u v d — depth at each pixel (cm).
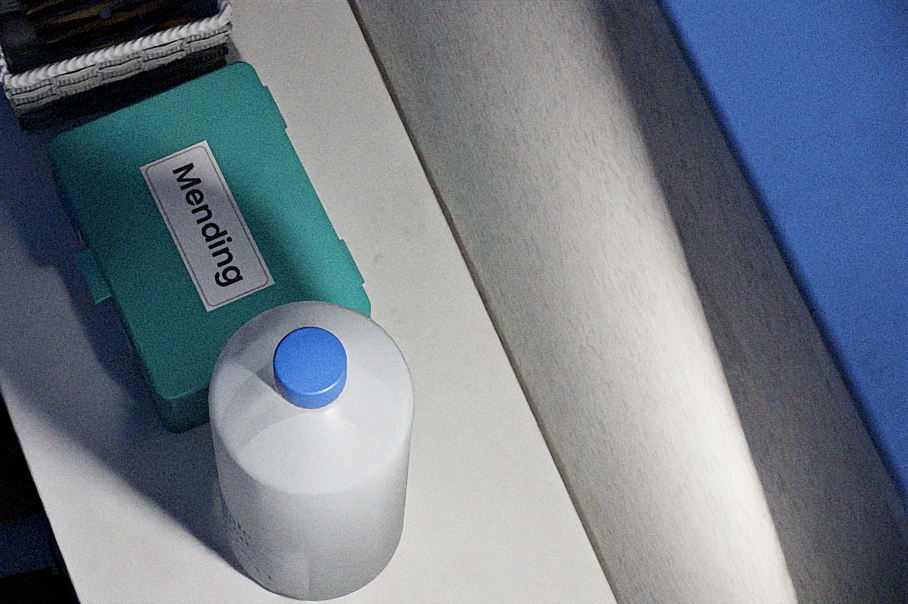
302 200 125.2
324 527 111.7
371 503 111.2
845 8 77.9
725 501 99.4
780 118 76.5
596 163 99.9
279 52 134.2
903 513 72.8
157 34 126.5
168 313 122.9
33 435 126.2
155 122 126.4
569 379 118.4
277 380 104.6
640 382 105.7
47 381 127.2
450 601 124.1
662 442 105.7
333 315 108.7
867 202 75.6
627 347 105.7
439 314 129.3
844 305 74.4
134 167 125.5
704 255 90.2
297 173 125.7
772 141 76.2
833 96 76.8
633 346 104.7
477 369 128.3
